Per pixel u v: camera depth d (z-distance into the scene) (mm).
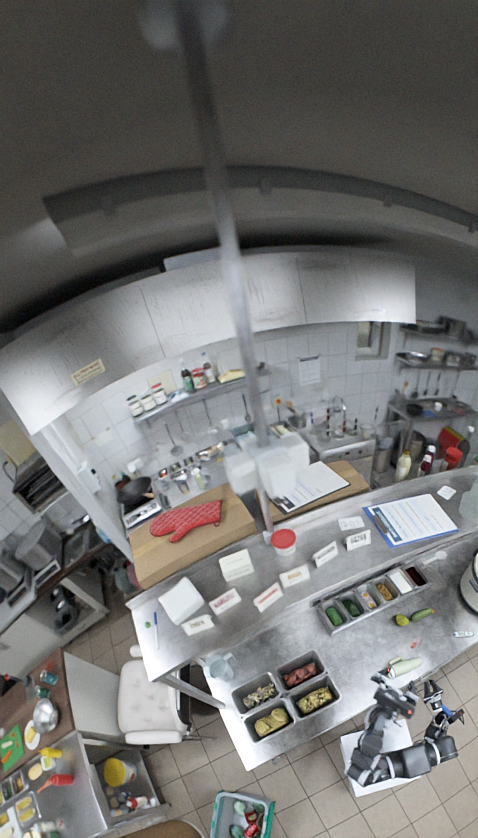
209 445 2116
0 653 1838
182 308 588
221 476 2019
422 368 2048
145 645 851
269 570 922
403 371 2052
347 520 984
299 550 945
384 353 1832
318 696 1519
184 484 1876
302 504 1003
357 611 1538
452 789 2131
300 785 2168
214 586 909
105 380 710
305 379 1870
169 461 2043
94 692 1795
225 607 876
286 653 1531
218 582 913
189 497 1955
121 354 645
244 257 459
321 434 2170
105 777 1787
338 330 1456
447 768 2184
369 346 1793
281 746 1391
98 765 1998
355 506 1008
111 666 2472
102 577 2635
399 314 918
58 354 468
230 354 1382
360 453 2247
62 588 2396
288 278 613
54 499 1454
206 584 912
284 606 881
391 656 1520
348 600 1571
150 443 1777
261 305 717
